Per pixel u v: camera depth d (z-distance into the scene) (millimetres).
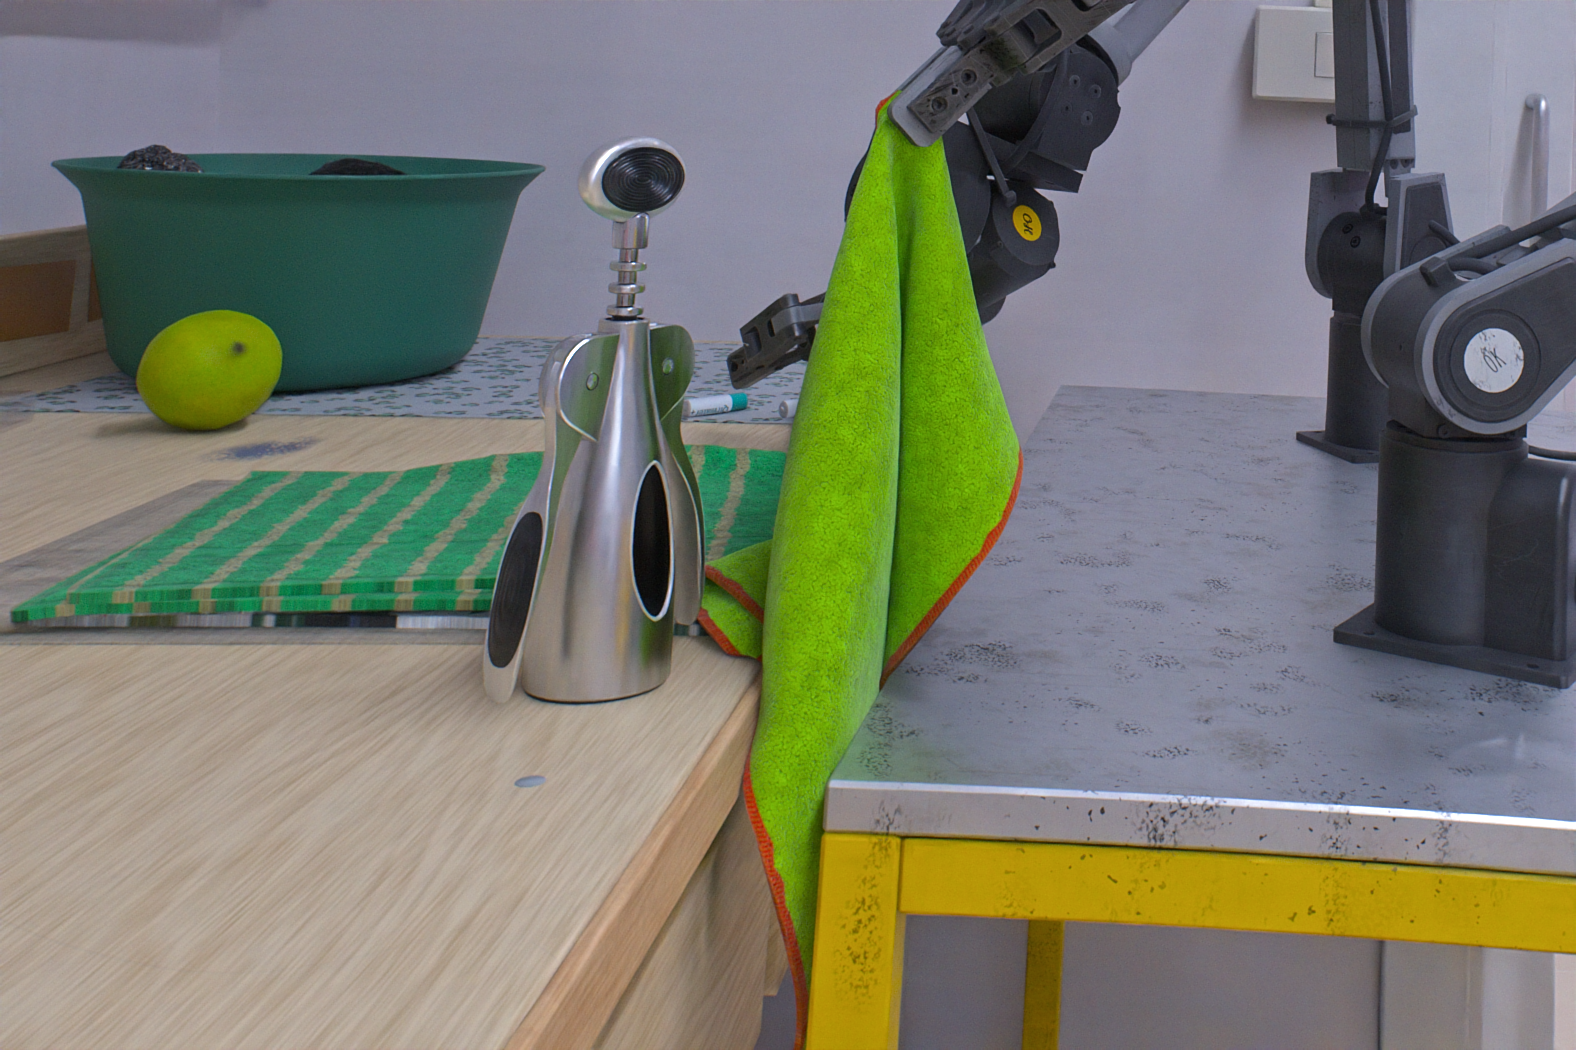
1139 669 734
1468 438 782
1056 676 722
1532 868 604
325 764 584
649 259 1522
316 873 509
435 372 1287
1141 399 1356
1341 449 1174
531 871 510
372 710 631
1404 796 618
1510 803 618
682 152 1525
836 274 689
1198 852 610
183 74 1470
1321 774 634
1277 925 607
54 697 643
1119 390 1391
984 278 988
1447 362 760
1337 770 638
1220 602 833
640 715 628
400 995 446
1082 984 1510
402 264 1203
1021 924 1511
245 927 479
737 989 711
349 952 466
